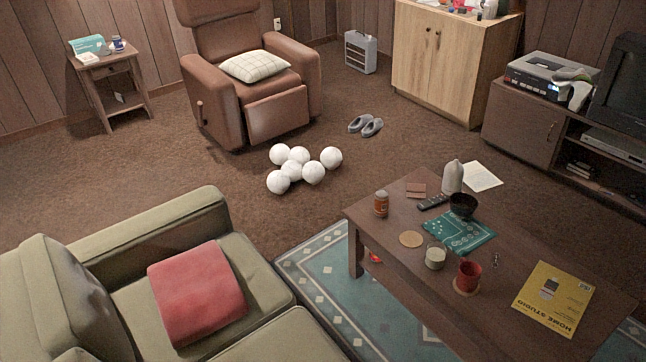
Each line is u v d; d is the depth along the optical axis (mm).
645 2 2409
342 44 4777
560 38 2867
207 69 2933
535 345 1436
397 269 1868
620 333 1930
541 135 2704
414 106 3625
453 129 3321
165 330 1517
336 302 2120
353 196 2749
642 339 1904
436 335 1822
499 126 2937
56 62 3350
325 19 4668
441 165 2968
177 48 3860
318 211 2652
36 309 1184
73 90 3517
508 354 1417
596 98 2338
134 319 1597
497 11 2936
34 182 3003
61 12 3214
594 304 1550
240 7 3212
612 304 1547
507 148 2956
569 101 2527
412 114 3523
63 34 3289
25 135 3457
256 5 3282
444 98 3333
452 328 1840
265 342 1487
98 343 1210
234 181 2921
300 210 2665
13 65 3194
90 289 1383
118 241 1689
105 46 3237
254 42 3372
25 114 3394
